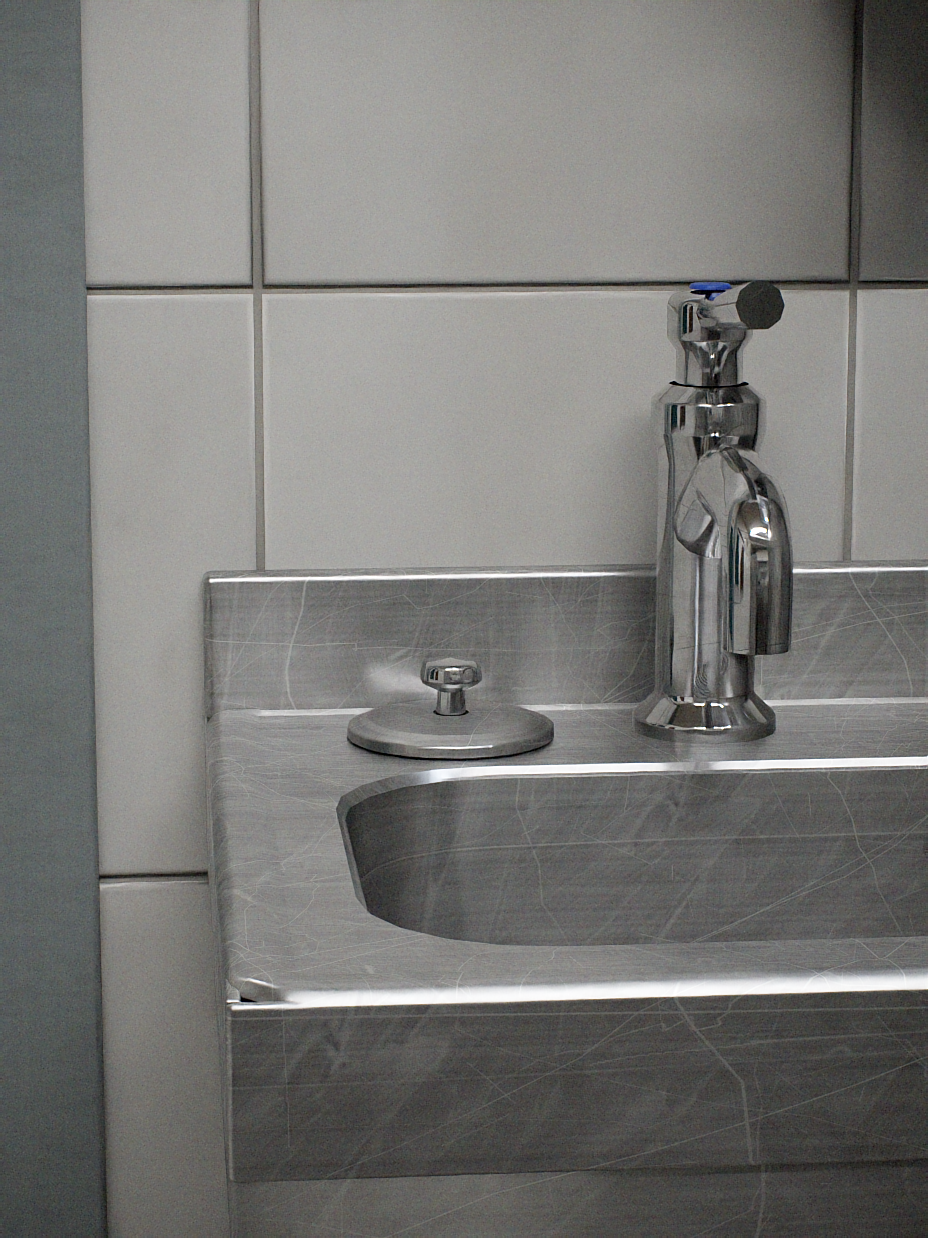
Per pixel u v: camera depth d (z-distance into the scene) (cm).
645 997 76.4
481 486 106.7
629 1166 77.1
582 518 107.3
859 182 106.2
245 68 103.4
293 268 104.7
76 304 103.4
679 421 100.7
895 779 99.9
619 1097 76.8
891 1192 78.1
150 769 107.5
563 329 106.0
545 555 107.4
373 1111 76.2
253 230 104.6
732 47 104.7
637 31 104.3
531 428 106.5
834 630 107.7
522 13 103.9
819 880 100.0
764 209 105.9
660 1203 77.6
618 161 105.1
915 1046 77.2
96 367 104.8
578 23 104.1
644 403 106.7
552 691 107.2
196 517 106.0
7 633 105.3
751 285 93.1
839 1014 76.9
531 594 106.5
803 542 108.2
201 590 106.5
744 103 105.1
